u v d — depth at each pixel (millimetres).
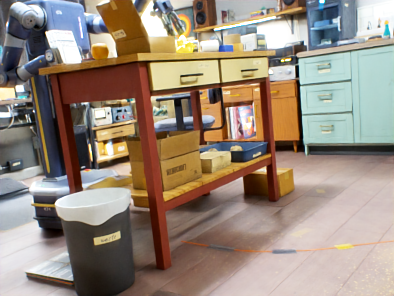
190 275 1708
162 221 1761
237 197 2743
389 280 1528
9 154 4116
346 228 2036
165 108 4664
